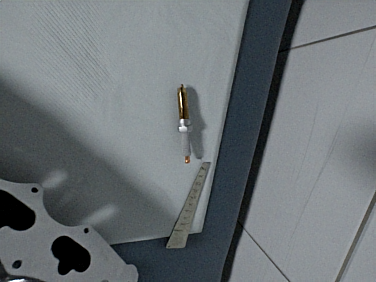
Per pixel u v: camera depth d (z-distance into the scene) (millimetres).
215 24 164
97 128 153
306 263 206
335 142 186
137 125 164
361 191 163
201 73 172
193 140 189
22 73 127
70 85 138
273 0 183
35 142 140
